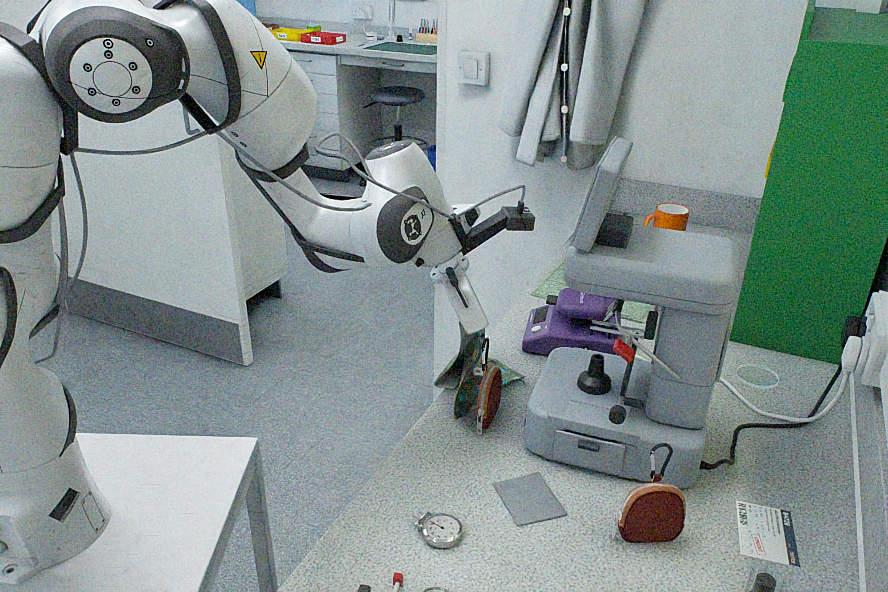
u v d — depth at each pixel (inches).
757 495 39.59
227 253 105.09
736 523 37.72
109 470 41.67
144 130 101.94
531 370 50.28
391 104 182.91
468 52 77.42
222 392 108.00
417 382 111.06
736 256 36.97
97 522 37.20
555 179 80.64
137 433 99.18
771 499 39.33
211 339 114.71
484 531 36.98
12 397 31.32
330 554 35.50
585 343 50.48
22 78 26.26
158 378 111.02
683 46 69.34
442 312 95.25
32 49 26.53
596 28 66.78
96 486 38.20
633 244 37.84
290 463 94.18
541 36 67.47
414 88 186.40
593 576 34.53
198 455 42.94
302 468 93.36
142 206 108.73
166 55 26.13
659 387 38.82
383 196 36.78
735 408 46.67
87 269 121.08
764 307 52.01
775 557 35.69
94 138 107.04
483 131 81.96
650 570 34.90
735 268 35.64
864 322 43.41
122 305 120.99
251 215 121.99
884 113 43.88
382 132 205.55
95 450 43.21
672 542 36.50
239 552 80.89
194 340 116.65
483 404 43.00
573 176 79.58
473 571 34.70
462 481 40.24
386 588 33.74
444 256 40.72
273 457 95.18
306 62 180.91
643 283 35.91
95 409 103.85
